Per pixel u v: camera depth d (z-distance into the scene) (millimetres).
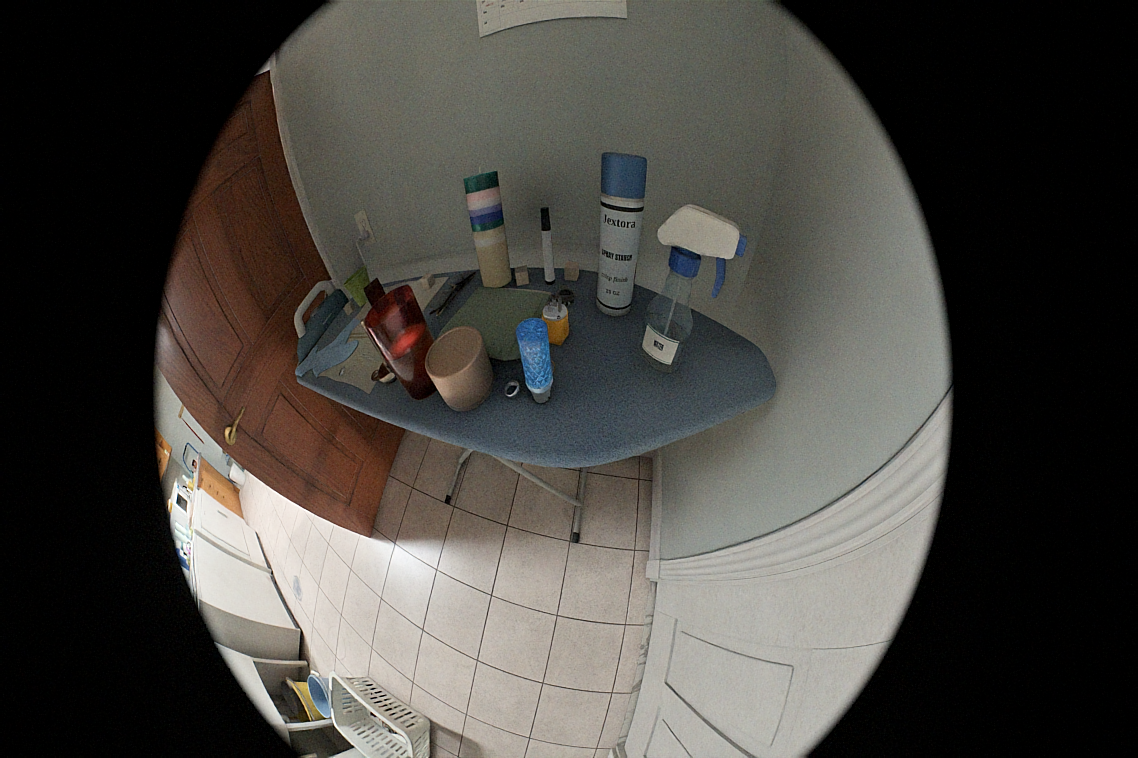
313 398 624
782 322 281
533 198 421
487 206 327
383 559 866
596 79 214
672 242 194
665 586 691
